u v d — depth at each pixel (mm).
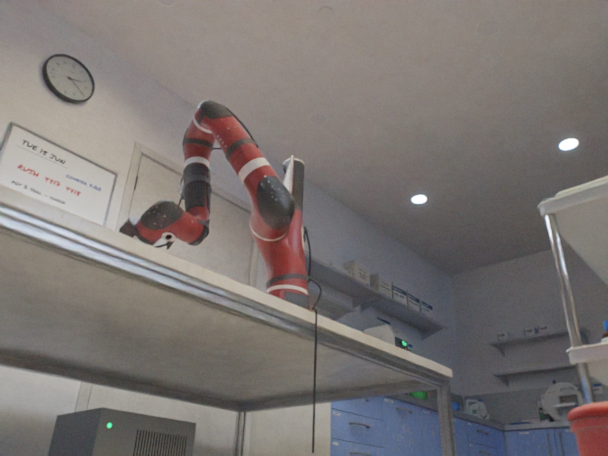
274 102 3540
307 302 1690
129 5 2891
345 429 2863
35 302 1542
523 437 4263
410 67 3224
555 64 3165
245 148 1687
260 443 3055
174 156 3332
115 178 2931
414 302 4777
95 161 2884
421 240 5246
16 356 2125
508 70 3220
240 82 3385
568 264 5157
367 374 2205
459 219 4852
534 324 5161
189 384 2502
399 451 3185
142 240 1563
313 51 3137
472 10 2847
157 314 1603
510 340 5046
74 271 1326
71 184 2722
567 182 4265
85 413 1587
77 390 2460
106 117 3022
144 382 2495
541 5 2806
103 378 2370
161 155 3234
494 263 5665
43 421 2311
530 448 4199
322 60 3197
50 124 2743
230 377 2340
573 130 3695
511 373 5004
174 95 3485
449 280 5932
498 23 2912
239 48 3135
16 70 2684
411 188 4418
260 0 2835
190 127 1823
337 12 2887
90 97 2934
